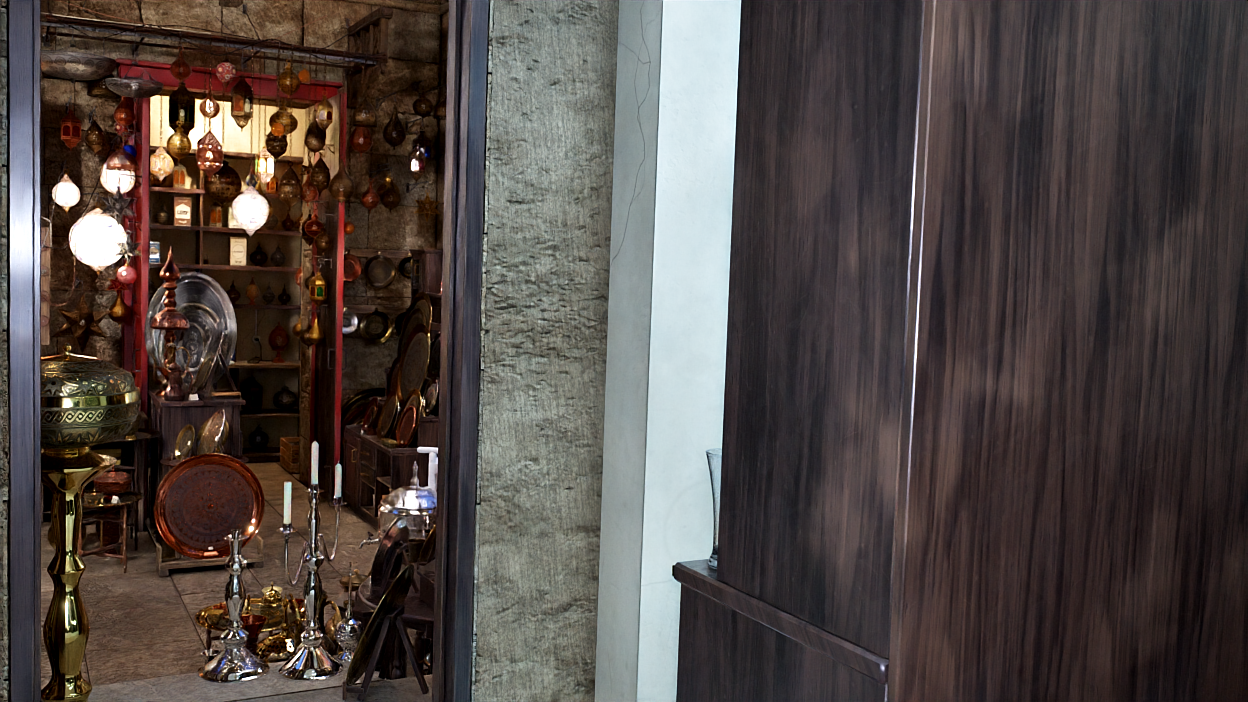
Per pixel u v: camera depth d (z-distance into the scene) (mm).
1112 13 1437
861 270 1415
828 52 1471
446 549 2966
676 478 2918
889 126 1369
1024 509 1435
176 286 7294
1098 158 1446
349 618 3764
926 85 1313
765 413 1595
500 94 2861
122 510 6566
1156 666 1581
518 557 2987
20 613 2452
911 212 1336
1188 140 1523
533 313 2951
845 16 1441
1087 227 1447
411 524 5240
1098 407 1484
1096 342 1472
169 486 6454
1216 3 1527
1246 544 1653
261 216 7542
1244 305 1607
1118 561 1526
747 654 1636
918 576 1361
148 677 4844
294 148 10243
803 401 1519
